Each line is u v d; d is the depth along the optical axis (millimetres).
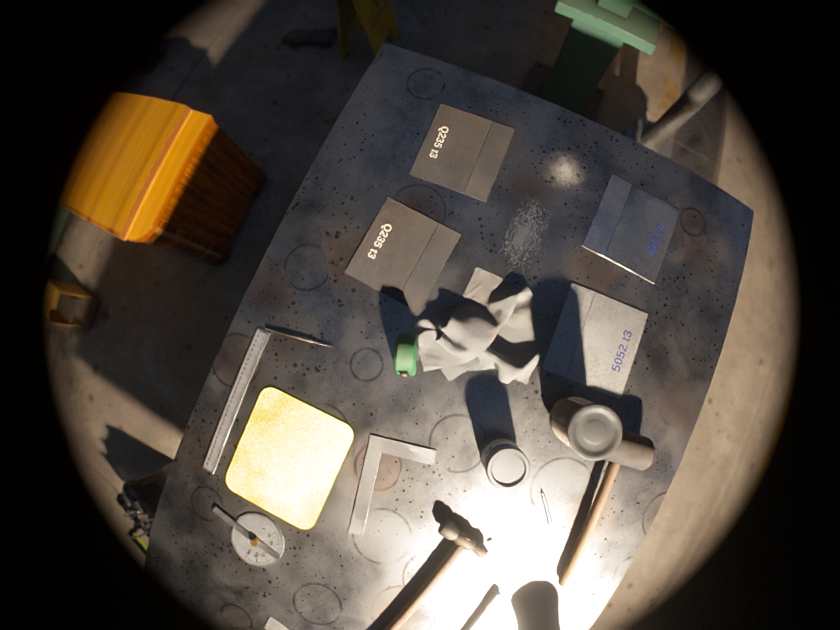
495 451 546
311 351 647
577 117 677
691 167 1525
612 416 494
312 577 603
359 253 660
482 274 649
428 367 626
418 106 690
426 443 623
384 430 628
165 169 1080
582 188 661
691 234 644
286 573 605
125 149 1055
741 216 643
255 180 1502
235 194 1413
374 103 695
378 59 706
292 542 612
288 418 633
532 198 662
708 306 628
